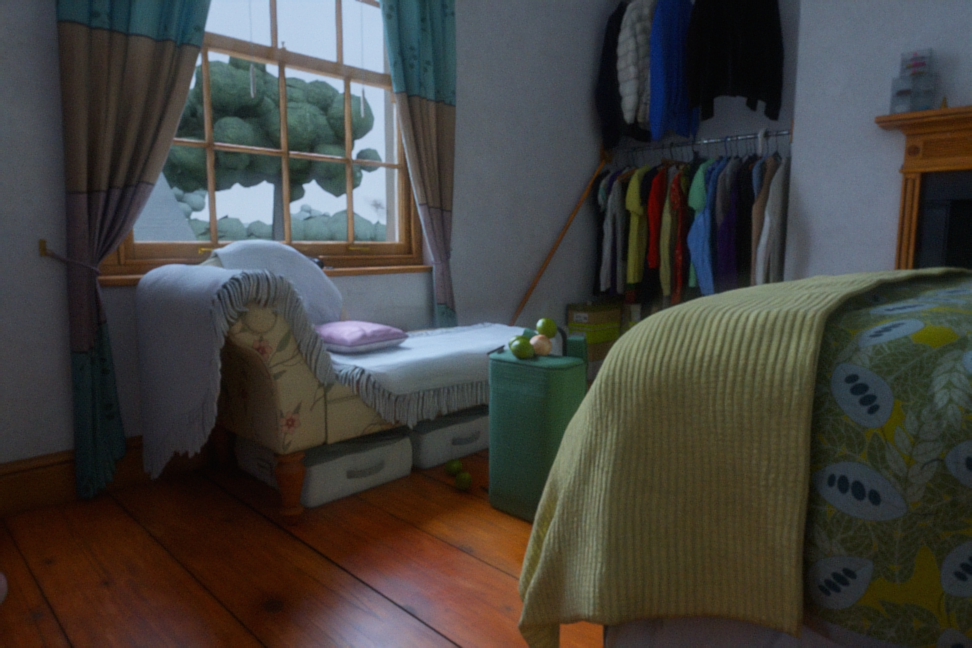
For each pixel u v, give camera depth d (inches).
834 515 28.65
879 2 112.18
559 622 37.98
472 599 57.48
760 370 31.90
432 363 84.09
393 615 55.03
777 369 31.37
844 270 119.93
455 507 77.31
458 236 124.29
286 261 90.62
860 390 29.43
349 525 72.32
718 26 131.50
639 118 145.79
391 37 103.11
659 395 35.37
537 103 137.91
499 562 64.12
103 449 77.87
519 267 138.50
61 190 75.91
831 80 118.64
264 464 82.71
